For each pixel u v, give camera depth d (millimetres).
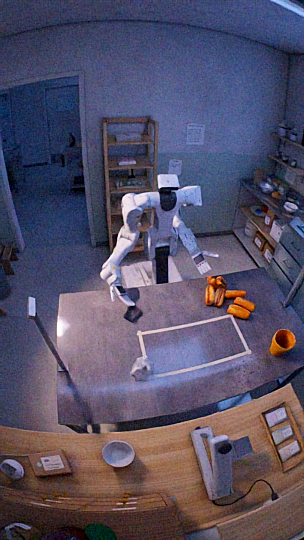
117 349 1233
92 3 1180
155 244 1762
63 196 4380
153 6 1316
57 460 562
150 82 2159
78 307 1464
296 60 1974
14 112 4985
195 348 1242
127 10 1418
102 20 1680
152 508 286
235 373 1090
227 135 2616
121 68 2027
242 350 1209
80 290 2529
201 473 562
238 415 787
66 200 4244
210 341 1276
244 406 821
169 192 1553
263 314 1416
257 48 2006
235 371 1101
